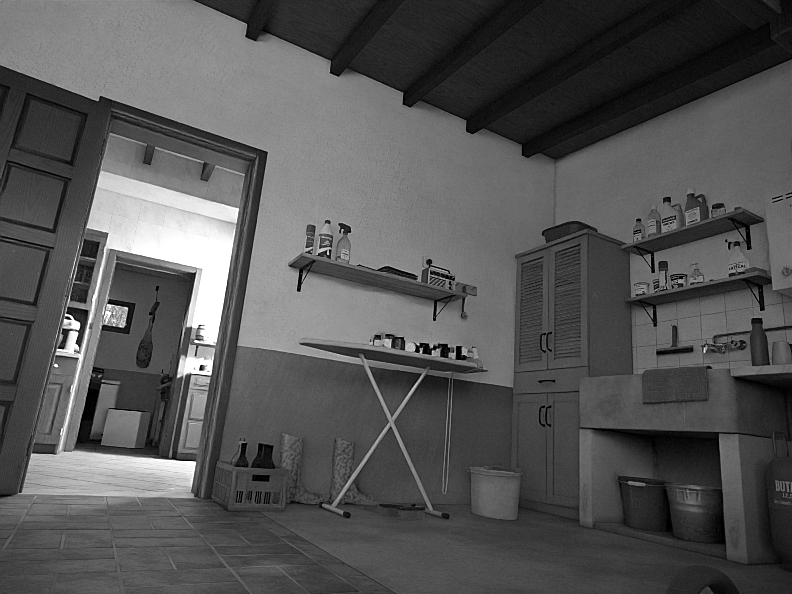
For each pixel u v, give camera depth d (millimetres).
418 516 2756
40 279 2571
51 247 2615
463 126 4250
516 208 4384
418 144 3988
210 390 3110
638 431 3027
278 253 3283
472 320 3947
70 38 2905
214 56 3303
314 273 3379
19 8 2806
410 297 3709
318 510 2768
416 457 3510
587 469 3099
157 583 1317
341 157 3632
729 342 3009
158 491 2949
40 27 2841
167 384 7025
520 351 3996
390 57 3600
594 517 3021
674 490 2692
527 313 4010
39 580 1261
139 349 7996
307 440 3165
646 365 3550
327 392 3281
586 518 3040
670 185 3657
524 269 4137
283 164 3406
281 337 3198
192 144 3185
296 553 1768
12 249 2521
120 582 1306
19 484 2454
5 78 2614
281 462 2960
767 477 2365
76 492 2649
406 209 3826
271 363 3140
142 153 5484
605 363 3504
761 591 1814
